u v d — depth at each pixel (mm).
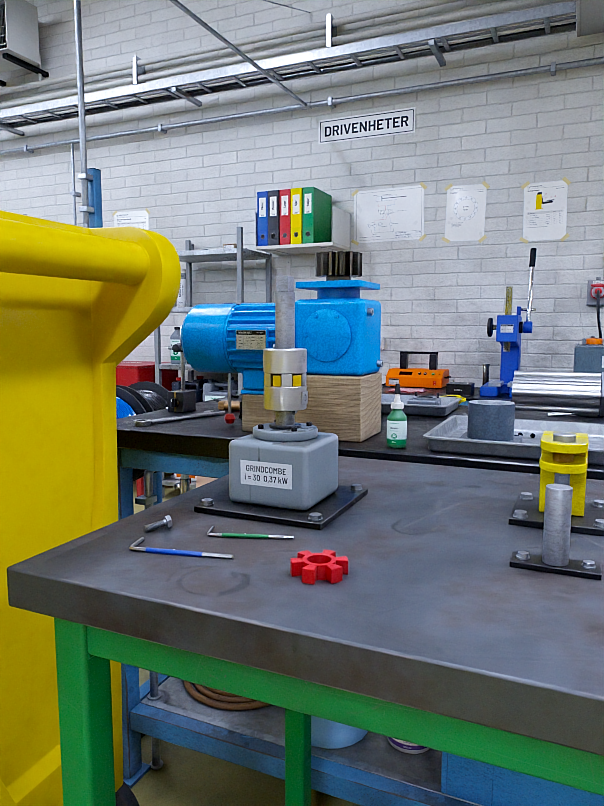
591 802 1156
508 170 3443
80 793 631
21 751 1041
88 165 4604
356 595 540
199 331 1356
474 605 521
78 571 592
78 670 613
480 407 1175
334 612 508
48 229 874
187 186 4282
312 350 1259
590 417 1587
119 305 1099
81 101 2140
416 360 3770
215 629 509
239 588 554
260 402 1343
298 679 517
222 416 1597
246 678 538
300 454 744
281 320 781
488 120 3456
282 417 796
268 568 600
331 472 816
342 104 3780
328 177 3867
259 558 626
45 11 4607
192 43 4145
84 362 1116
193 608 517
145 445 1382
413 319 3750
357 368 1230
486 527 723
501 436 1170
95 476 1161
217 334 1337
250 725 1490
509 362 3277
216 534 687
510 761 452
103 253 961
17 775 1036
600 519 705
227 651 507
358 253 1256
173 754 1670
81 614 569
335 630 478
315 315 1245
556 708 405
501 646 455
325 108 3826
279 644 486
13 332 967
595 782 429
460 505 811
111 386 1157
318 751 1400
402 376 3546
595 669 425
